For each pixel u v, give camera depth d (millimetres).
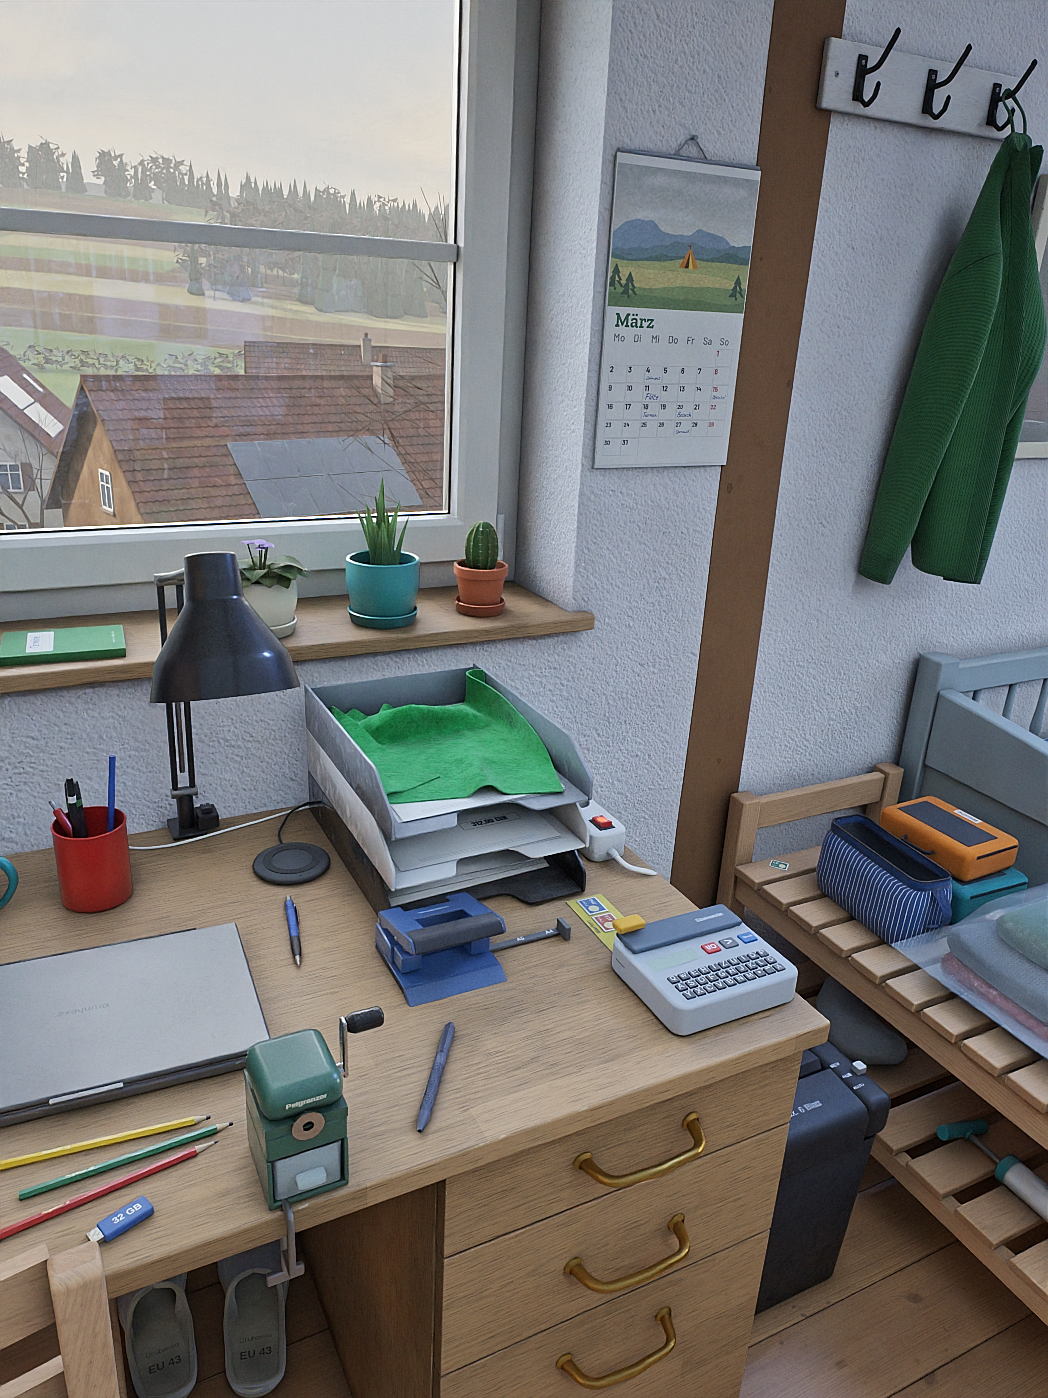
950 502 1729
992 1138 1655
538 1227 977
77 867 1141
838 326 1648
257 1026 965
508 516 1718
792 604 1814
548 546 1642
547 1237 989
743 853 1897
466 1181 909
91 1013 971
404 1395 1118
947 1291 1588
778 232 1534
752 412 1627
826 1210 1504
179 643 908
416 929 1049
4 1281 582
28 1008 974
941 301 1656
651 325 1484
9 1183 810
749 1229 1149
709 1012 1014
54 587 1411
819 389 1674
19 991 997
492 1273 970
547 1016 1034
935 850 1757
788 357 1622
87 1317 596
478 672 1434
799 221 1544
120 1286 749
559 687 1643
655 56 1356
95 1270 584
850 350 1676
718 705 1814
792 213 1534
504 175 1497
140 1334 1443
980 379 1665
